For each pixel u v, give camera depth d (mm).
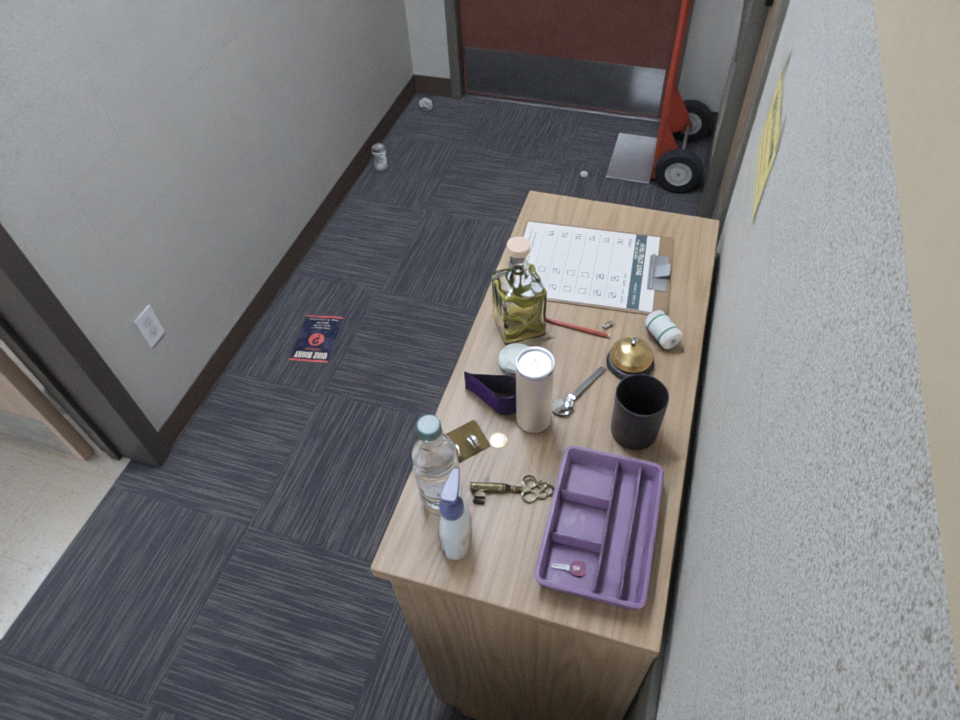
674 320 1277
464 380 1204
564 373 1206
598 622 931
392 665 1739
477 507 1047
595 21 3015
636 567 976
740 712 506
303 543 1957
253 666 1748
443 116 3358
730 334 1022
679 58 2833
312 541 1960
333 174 2844
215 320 2269
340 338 2452
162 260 1968
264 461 2135
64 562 1944
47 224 1578
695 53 2955
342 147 2871
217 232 2184
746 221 1125
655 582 964
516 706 1425
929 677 250
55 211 1591
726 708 550
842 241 499
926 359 303
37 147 1513
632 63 3109
